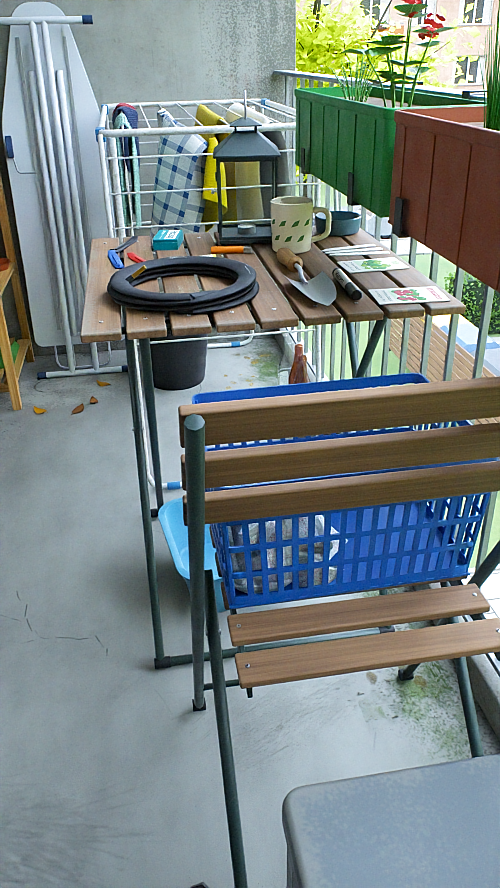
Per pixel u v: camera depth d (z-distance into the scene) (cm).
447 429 70.1
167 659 140.2
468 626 86.7
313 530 85.7
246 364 275.2
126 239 153.2
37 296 260.6
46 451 218.6
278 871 105.9
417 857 57.4
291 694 134.6
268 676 80.5
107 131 158.6
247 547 85.2
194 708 130.5
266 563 87.2
